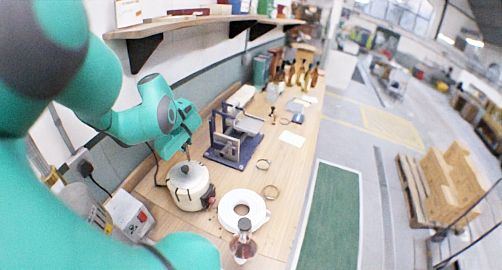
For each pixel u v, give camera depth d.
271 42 1.957
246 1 0.762
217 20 0.585
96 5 0.276
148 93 0.383
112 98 0.206
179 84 0.819
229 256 0.535
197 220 0.613
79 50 0.070
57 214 0.058
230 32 1.062
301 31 10.253
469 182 1.273
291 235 0.627
